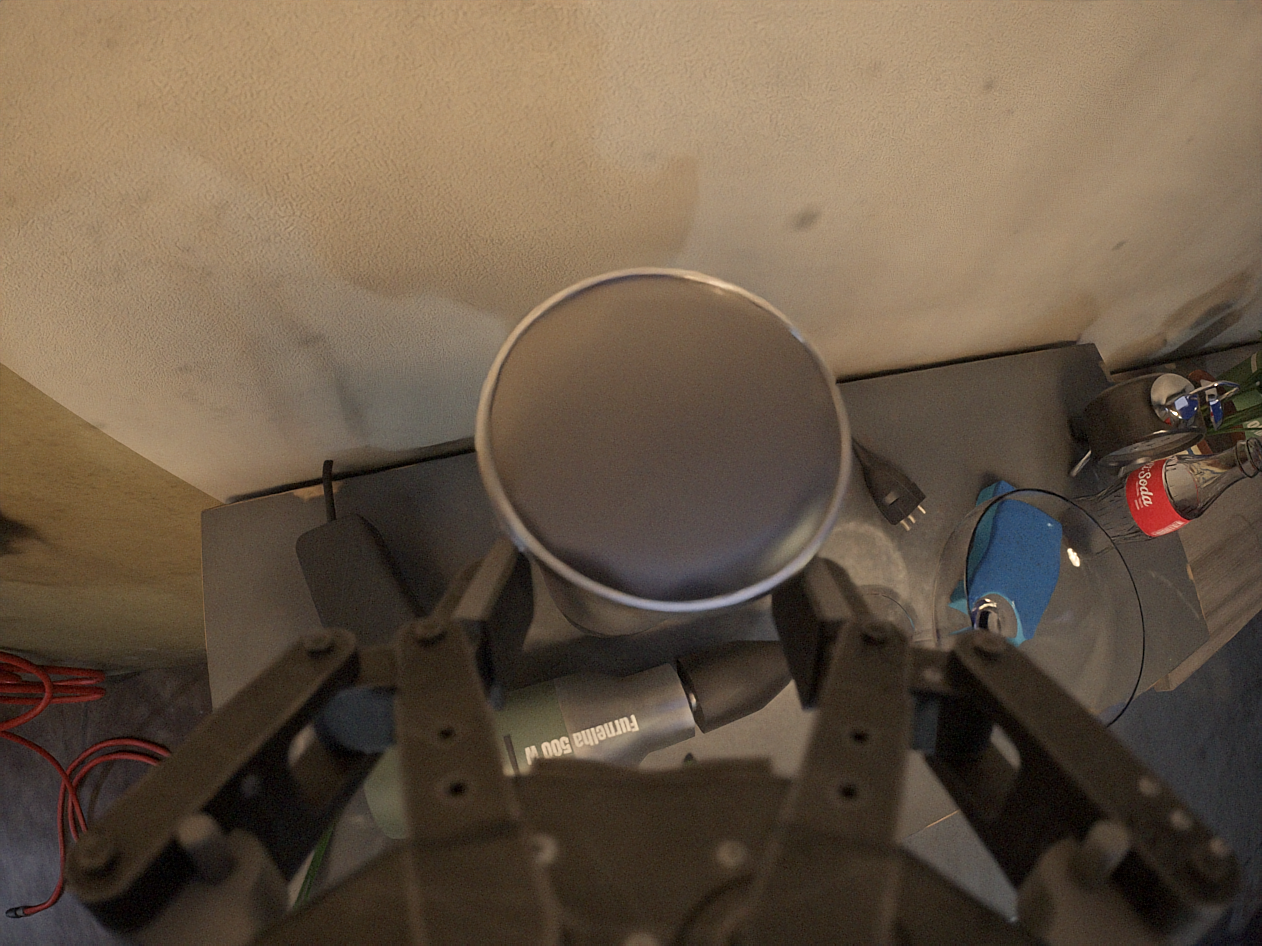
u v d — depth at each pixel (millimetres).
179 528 379
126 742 967
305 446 322
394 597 278
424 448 372
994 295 357
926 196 241
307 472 356
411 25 121
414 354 269
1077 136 207
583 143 178
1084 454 412
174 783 53
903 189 233
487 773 56
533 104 158
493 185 185
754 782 61
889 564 360
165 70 104
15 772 877
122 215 137
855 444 374
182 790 52
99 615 545
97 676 826
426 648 86
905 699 65
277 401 269
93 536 344
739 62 158
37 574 375
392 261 206
